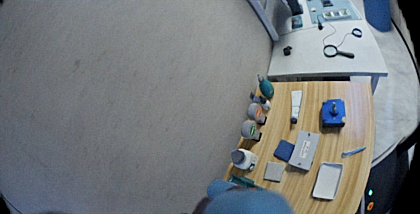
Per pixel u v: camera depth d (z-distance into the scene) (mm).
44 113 158
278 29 791
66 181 176
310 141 285
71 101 205
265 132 444
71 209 162
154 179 327
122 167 275
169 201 354
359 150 164
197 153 417
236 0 532
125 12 263
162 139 344
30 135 125
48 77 163
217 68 458
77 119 214
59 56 177
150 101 322
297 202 238
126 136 286
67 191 171
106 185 244
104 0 222
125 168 280
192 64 394
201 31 410
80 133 217
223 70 476
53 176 153
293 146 336
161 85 339
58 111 183
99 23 227
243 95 556
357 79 680
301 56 567
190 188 404
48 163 151
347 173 170
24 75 112
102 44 240
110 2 233
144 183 309
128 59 283
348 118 235
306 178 261
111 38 252
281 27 777
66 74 193
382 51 380
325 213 155
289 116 404
